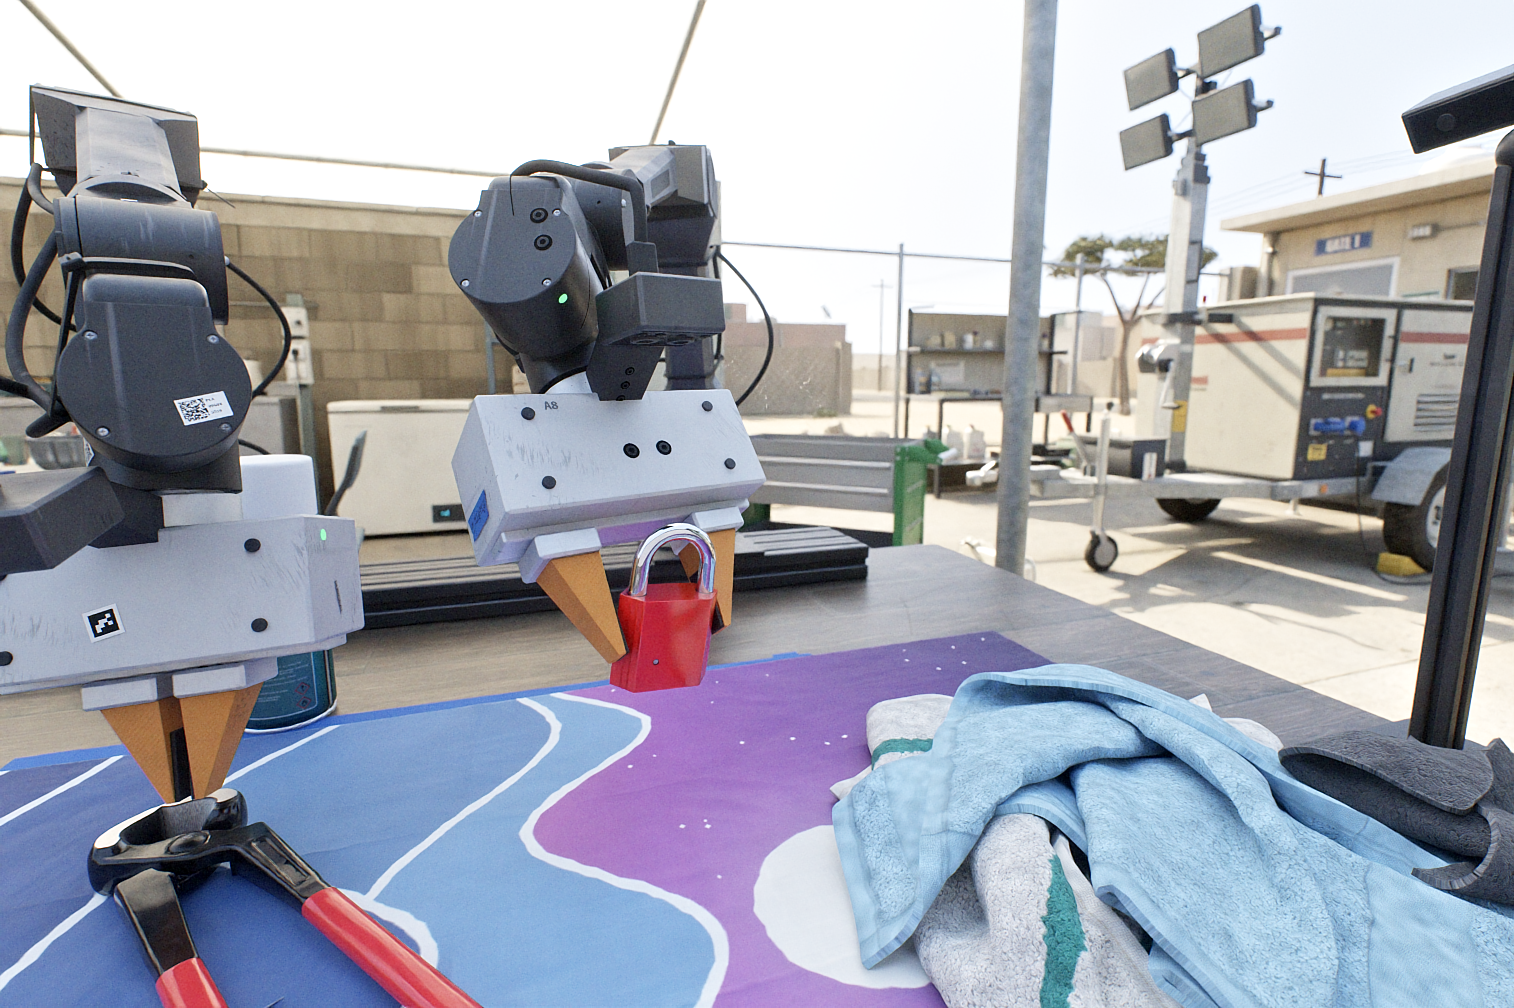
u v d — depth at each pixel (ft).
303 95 12.747
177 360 0.917
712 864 1.156
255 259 15.230
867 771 1.404
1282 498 11.703
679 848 1.195
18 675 0.970
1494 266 1.309
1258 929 0.878
